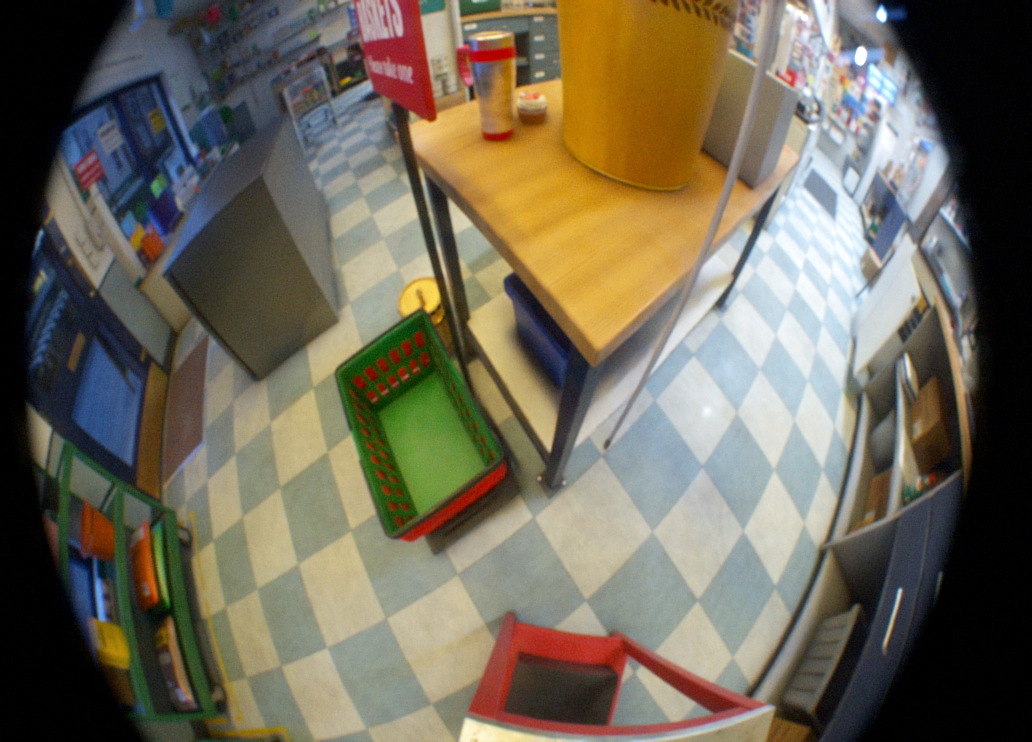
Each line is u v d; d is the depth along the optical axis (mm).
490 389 1147
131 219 895
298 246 1023
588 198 390
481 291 1374
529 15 1599
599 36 260
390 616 782
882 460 543
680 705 532
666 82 262
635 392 386
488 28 1560
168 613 474
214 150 2021
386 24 197
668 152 342
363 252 1604
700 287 1080
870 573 312
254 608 732
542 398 917
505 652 402
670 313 1028
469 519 893
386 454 855
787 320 1179
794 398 974
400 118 312
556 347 758
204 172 1829
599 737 161
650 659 427
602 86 312
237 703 471
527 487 971
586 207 380
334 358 1272
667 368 1125
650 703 566
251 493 975
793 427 914
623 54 260
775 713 322
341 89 4569
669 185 389
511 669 591
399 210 1763
